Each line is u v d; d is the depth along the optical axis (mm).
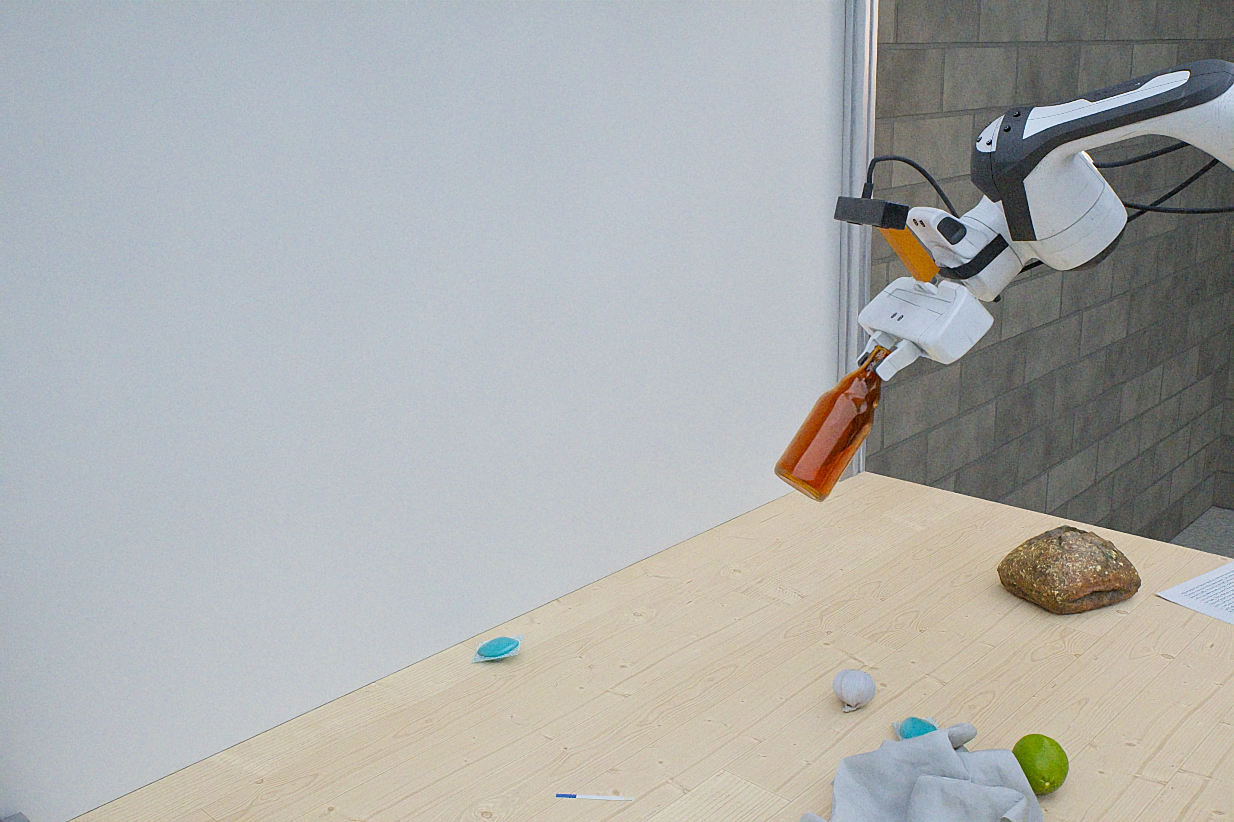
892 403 2475
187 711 1325
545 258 1597
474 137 1475
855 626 1619
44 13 1091
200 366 1264
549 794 1266
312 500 1396
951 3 2370
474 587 1609
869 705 1420
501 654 1543
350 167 1354
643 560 1858
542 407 1642
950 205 1353
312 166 1319
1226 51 3594
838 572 1792
